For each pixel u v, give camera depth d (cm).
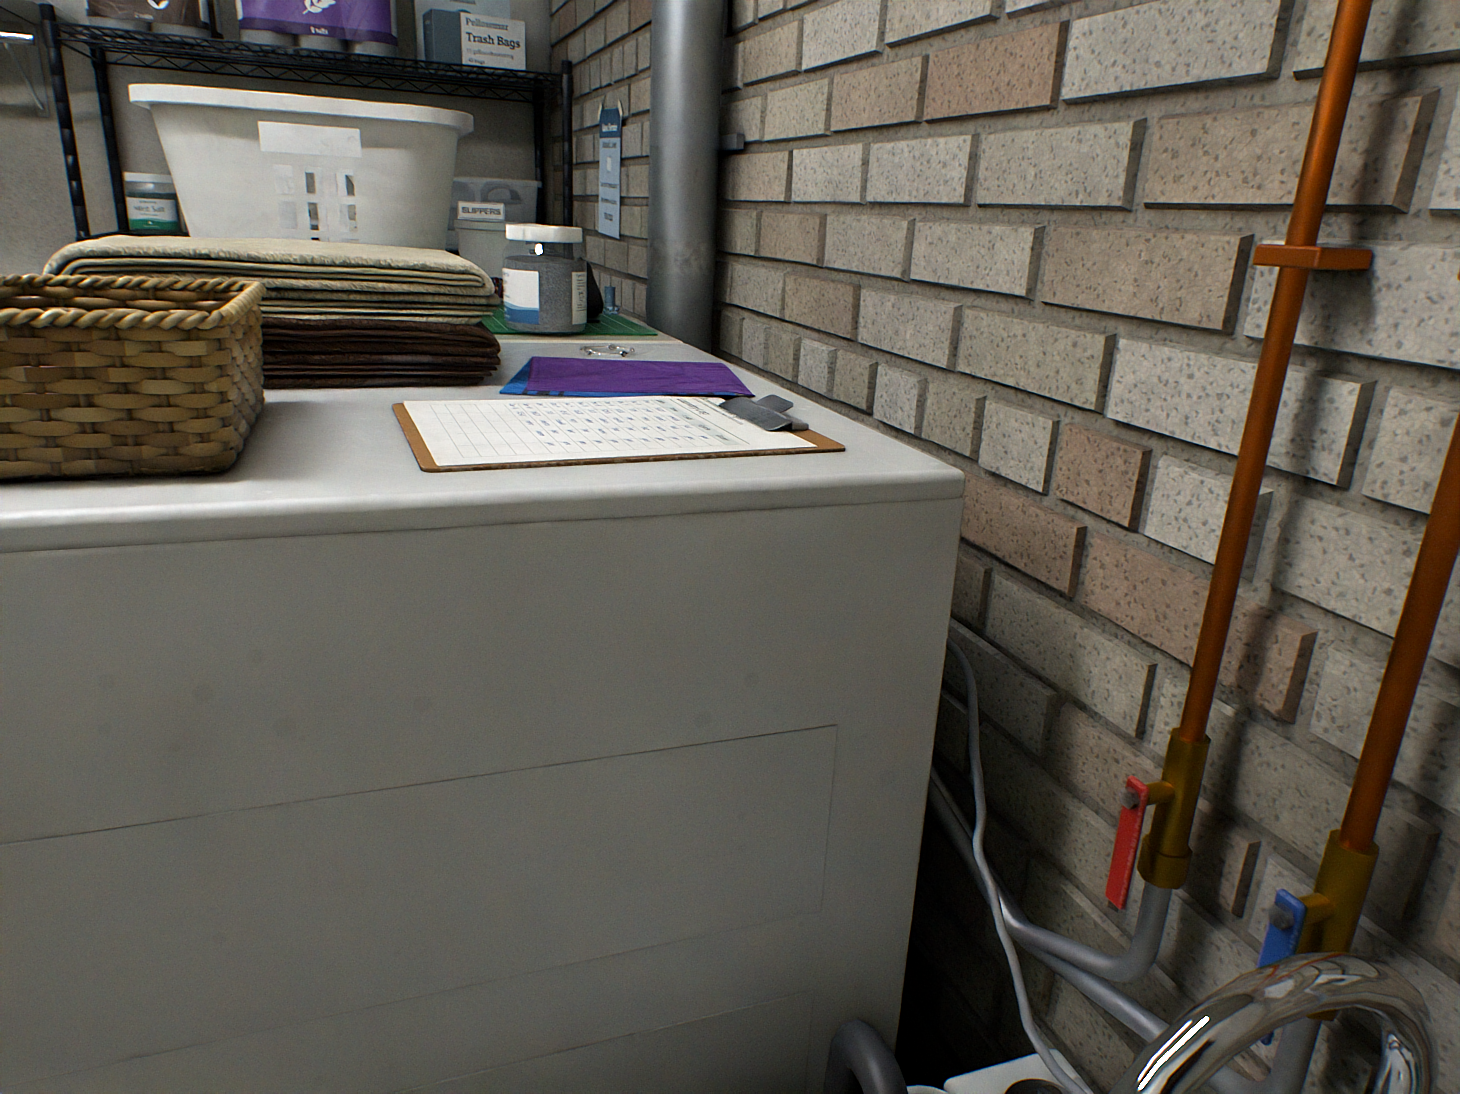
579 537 63.1
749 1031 81.8
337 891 65.0
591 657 66.1
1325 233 58.6
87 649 55.2
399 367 91.1
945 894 102.8
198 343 57.4
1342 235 57.6
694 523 65.6
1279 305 56.5
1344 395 57.2
